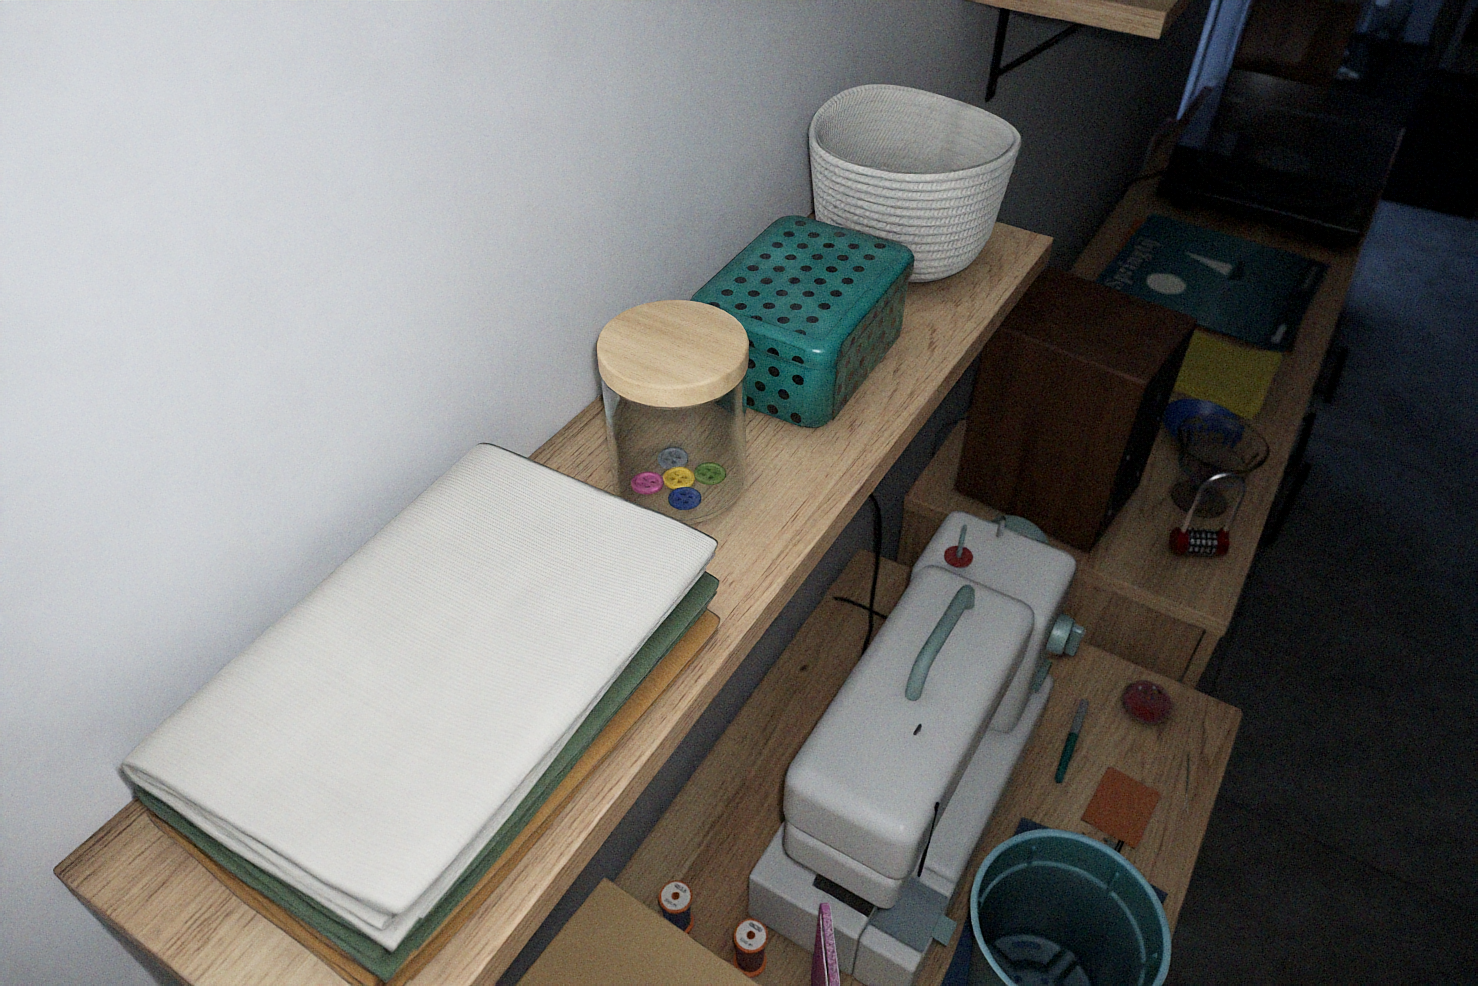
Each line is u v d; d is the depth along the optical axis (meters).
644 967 0.896
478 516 0.571
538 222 0.621
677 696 0.560
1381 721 2.109
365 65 0.476
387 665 0.503
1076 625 1.033
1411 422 2.797
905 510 1.432
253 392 0.489
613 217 0.685
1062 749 1.191
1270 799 1.980
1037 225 1.716
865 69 0.933
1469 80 3.452
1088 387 1.190
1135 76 1.956
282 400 0.505
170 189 0.418
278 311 0.484
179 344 0.446
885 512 1.550
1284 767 2.030
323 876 0.420
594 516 0.573
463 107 0.537
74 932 0.514
